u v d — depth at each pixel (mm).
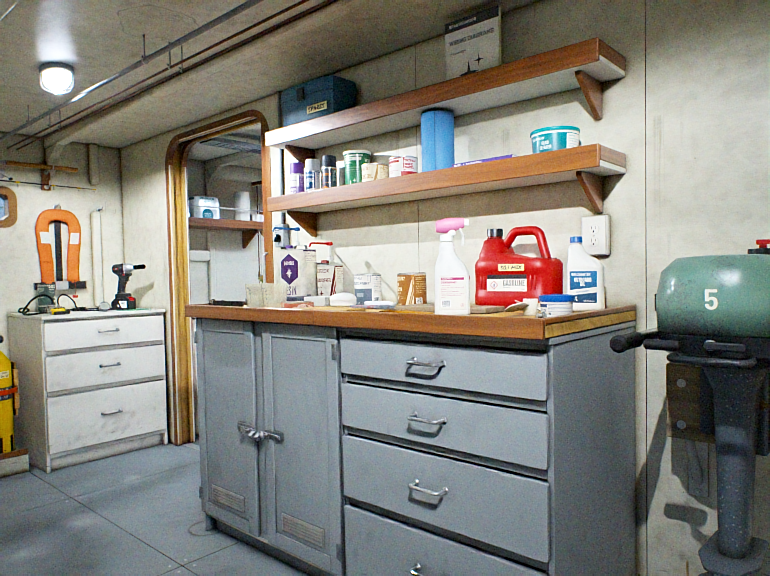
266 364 2088
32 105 3002
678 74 1678
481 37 1974
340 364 1859
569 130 1755
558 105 1922
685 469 1710
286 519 2051
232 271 4718
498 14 1928
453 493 1562
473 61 1999
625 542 1744
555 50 1697
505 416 1448
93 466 3314
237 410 2231
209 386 2355
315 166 2548
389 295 2448
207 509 2394
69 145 3795
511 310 1634
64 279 3781
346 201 2299
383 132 2411
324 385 1896
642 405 1783
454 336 1537
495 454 1471
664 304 1258
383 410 1720
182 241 3709
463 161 2176
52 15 1986
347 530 1843
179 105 3053
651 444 1770
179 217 3692
